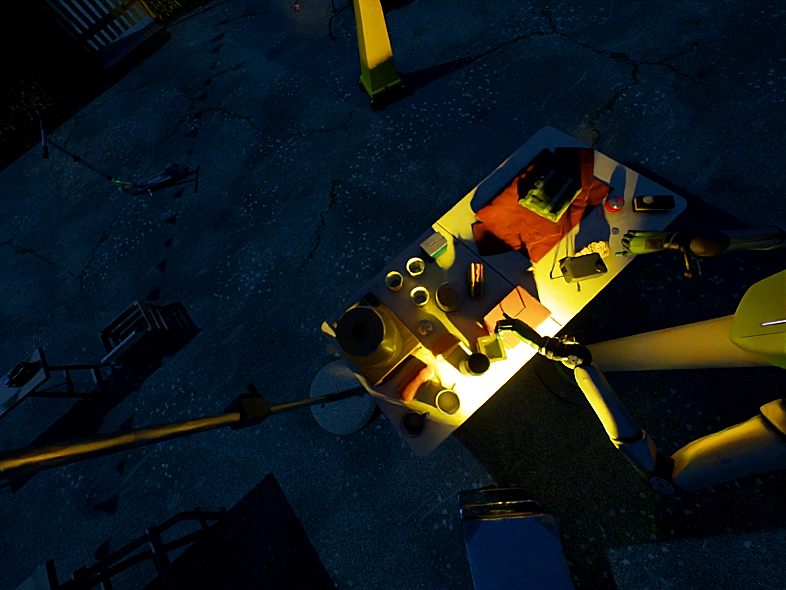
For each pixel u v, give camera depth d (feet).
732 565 4.166
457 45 8.590
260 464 5.941
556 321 3.469
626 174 3.848
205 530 5.754
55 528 6.396
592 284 3.501
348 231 7.305
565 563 3.690
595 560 4.473
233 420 2.568
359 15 6.562
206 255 8.001
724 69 6.627
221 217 8.338
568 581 3.631
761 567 4.103
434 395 3.466
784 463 1.658
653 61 7.073
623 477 4.717
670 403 4.898
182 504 6.004
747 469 1.772
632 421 2.237
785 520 4.200
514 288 3.412
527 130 7.179
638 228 3.599
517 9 8.574
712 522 4.346
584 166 3.980
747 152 5.943
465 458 5.247
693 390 4.891
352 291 6.756
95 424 7.022
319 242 7.378
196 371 6.921
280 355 6.614
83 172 10.395
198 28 11.951
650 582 4.278
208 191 8.786
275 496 5.691
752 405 4.676
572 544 4.585
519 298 3.358
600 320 5.512
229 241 7.993
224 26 11.590
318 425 5.953
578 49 7.651
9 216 10.460
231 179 8.749
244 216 8.172
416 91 8.353
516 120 7.338
